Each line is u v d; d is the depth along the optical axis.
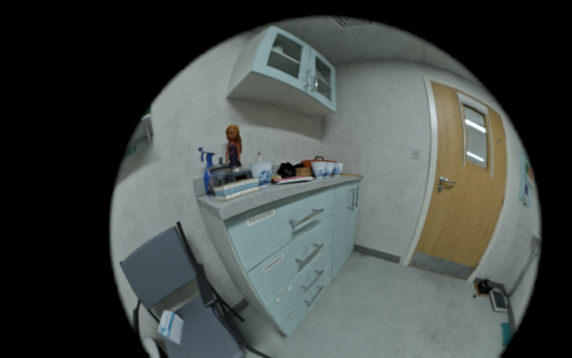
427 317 0.678
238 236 0.264
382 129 0.840
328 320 0.787
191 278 0.340
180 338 0.150
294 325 0.614
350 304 0.906
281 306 0.473
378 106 0.736
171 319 0.163
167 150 0.181
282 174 0.610
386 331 0.666
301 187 0.392
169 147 0.184
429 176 0.803
